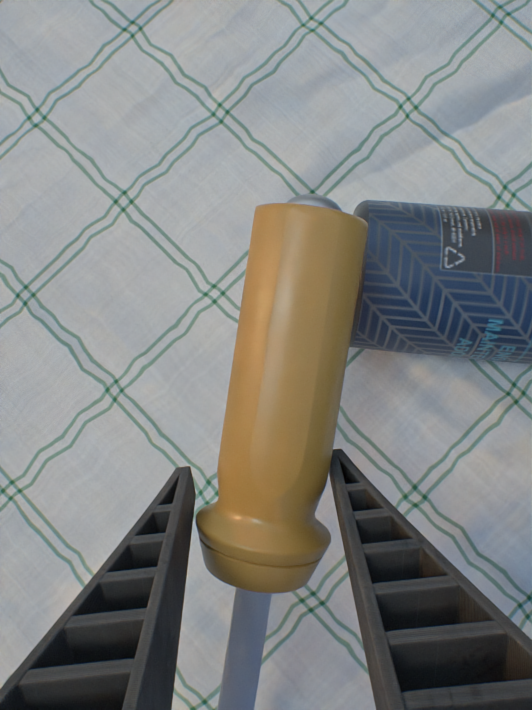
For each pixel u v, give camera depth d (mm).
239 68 252
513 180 239
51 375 238
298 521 151
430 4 252
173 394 234
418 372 230
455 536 221
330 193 242
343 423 229
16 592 226
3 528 230
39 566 228
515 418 226
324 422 148
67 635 115
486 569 219
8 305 243
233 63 253
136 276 242
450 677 104
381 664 97
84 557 227
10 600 226
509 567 218
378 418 227
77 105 253
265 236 146
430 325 190
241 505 150
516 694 89
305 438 146
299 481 147
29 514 231
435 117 245
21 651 224
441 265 183
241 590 158
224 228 242
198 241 242
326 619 219
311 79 250
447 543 221
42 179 250
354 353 231
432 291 184
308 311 144
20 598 226
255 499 148
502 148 241
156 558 138
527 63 246
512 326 187
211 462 230
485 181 240
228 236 241
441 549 221
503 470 223
